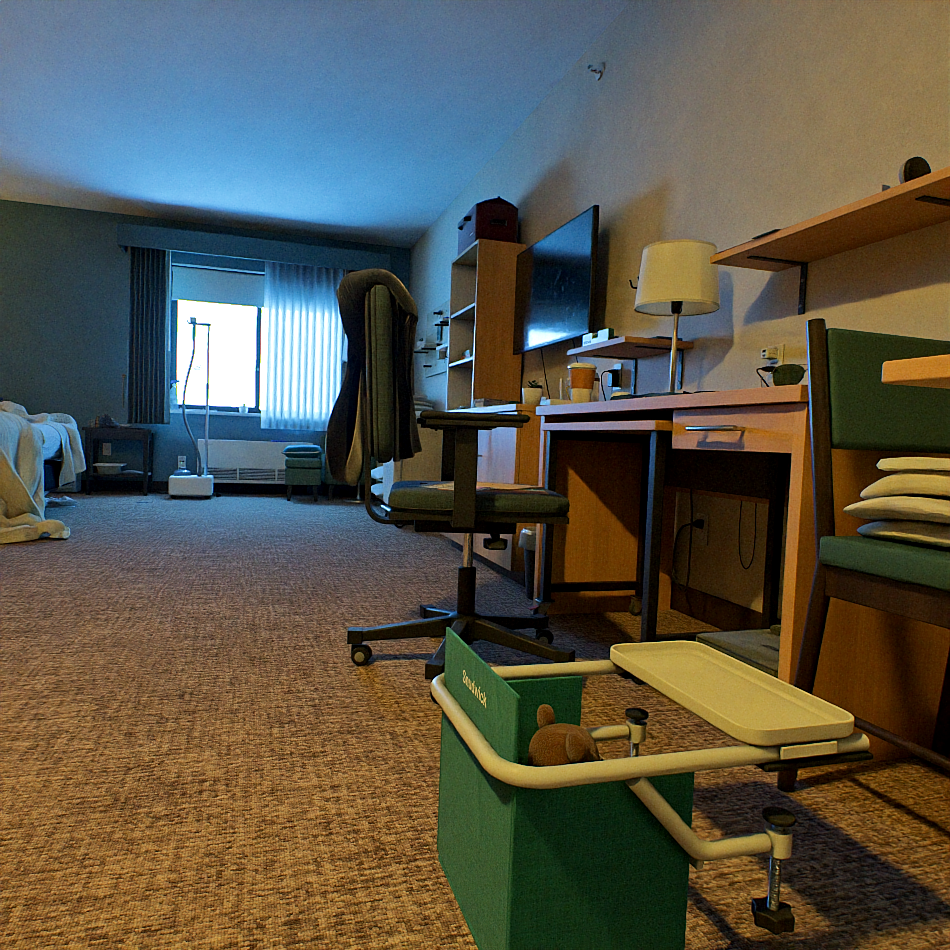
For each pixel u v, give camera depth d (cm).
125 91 425.6
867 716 145.2
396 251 750.4
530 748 95.5
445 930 91.2
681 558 274.0
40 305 656.1
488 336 426.5
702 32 268.1
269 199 613.1
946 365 81.7
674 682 104.2
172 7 338.8
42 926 89.1
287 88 414.1
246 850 106.9
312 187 579.0
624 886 81.8
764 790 132.1
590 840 80.0
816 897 100.9
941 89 174.2
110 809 116.8
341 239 729.9
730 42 252.1
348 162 523.0
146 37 365.7
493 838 82.9
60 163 547.4
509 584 312.9
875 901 100.5
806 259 211.0
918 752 107.6
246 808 118.8
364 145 491.2
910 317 181.1
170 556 349.1
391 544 415.7
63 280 660.4
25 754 135.0
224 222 686.1
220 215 664.2
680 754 81.0
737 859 109.5
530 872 78.0
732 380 247.3
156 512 527.7
